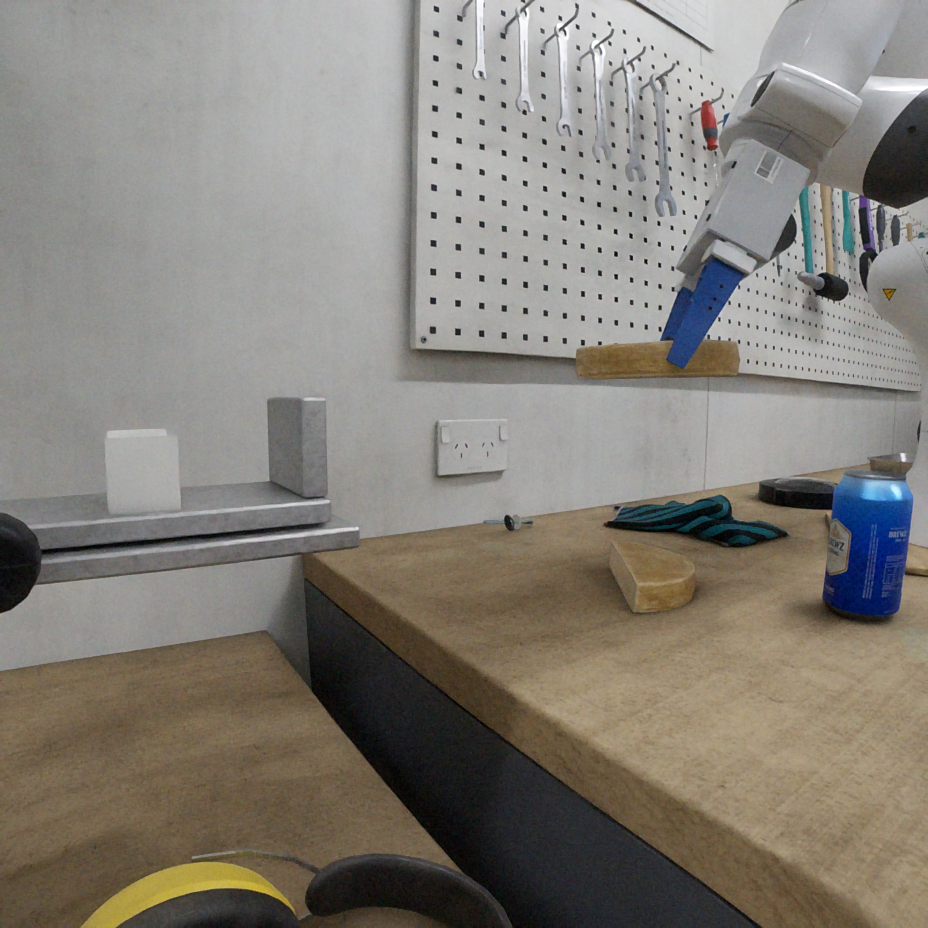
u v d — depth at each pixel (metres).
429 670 0.437
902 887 0.183
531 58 0.787
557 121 0.776
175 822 0.338
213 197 0.601
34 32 0.489
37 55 0.492
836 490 0.449
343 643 0.597
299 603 0.710
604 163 0.885
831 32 0.367
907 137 0.405
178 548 0.203
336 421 0.714
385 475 0.758
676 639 0.420
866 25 0.365
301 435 0.237
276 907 0.214
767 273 1.182
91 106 0.520
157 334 0.588
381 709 0.525
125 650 0.597
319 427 0.239
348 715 0.606
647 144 0.938
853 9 0.363
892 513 0.408
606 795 0.280
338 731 0.467
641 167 0.869
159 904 0.194
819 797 0.230
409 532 0.786
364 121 0.686
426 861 0.277
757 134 0.397
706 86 1.021
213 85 0.582
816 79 0.333
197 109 0.577
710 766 0.261
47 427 0.535
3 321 0.502
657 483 1.061
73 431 0.550
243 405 0.650
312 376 0.692
